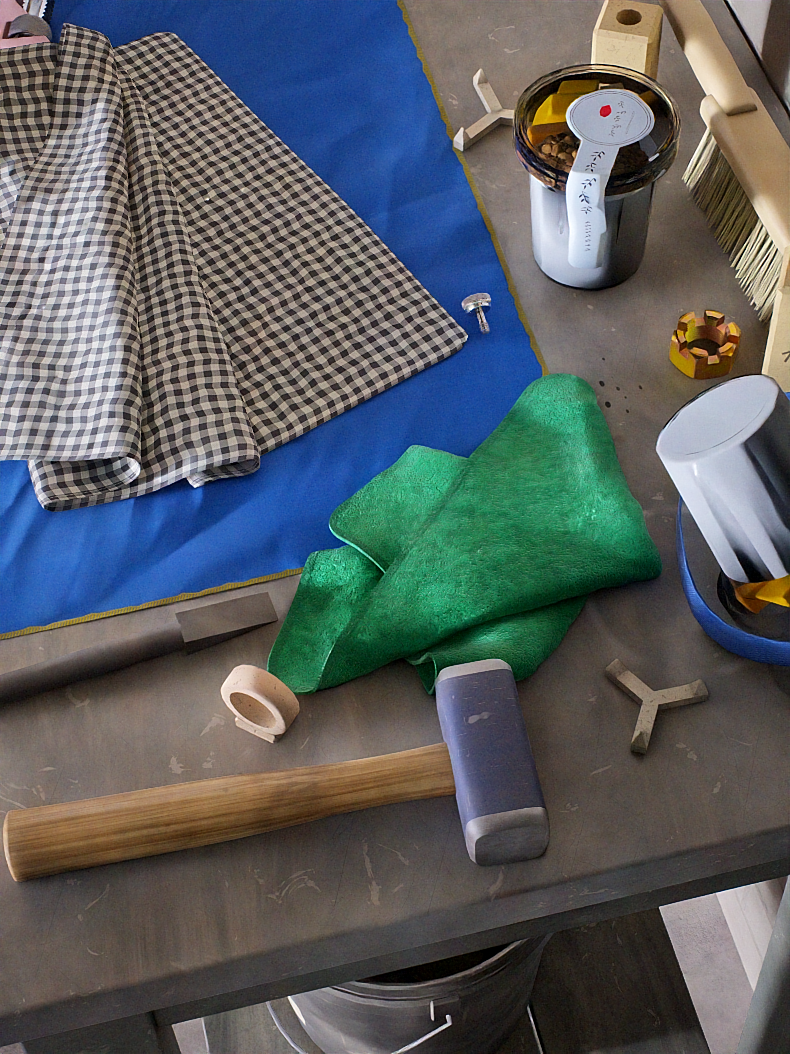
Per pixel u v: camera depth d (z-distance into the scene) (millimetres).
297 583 1011
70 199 1166
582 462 1037
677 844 910
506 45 1274
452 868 906
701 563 1009
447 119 1230
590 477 1026
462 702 916
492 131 1223
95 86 1227
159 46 1282
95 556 1026
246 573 1015
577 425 1059
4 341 1104
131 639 975
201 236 1170
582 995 1578
